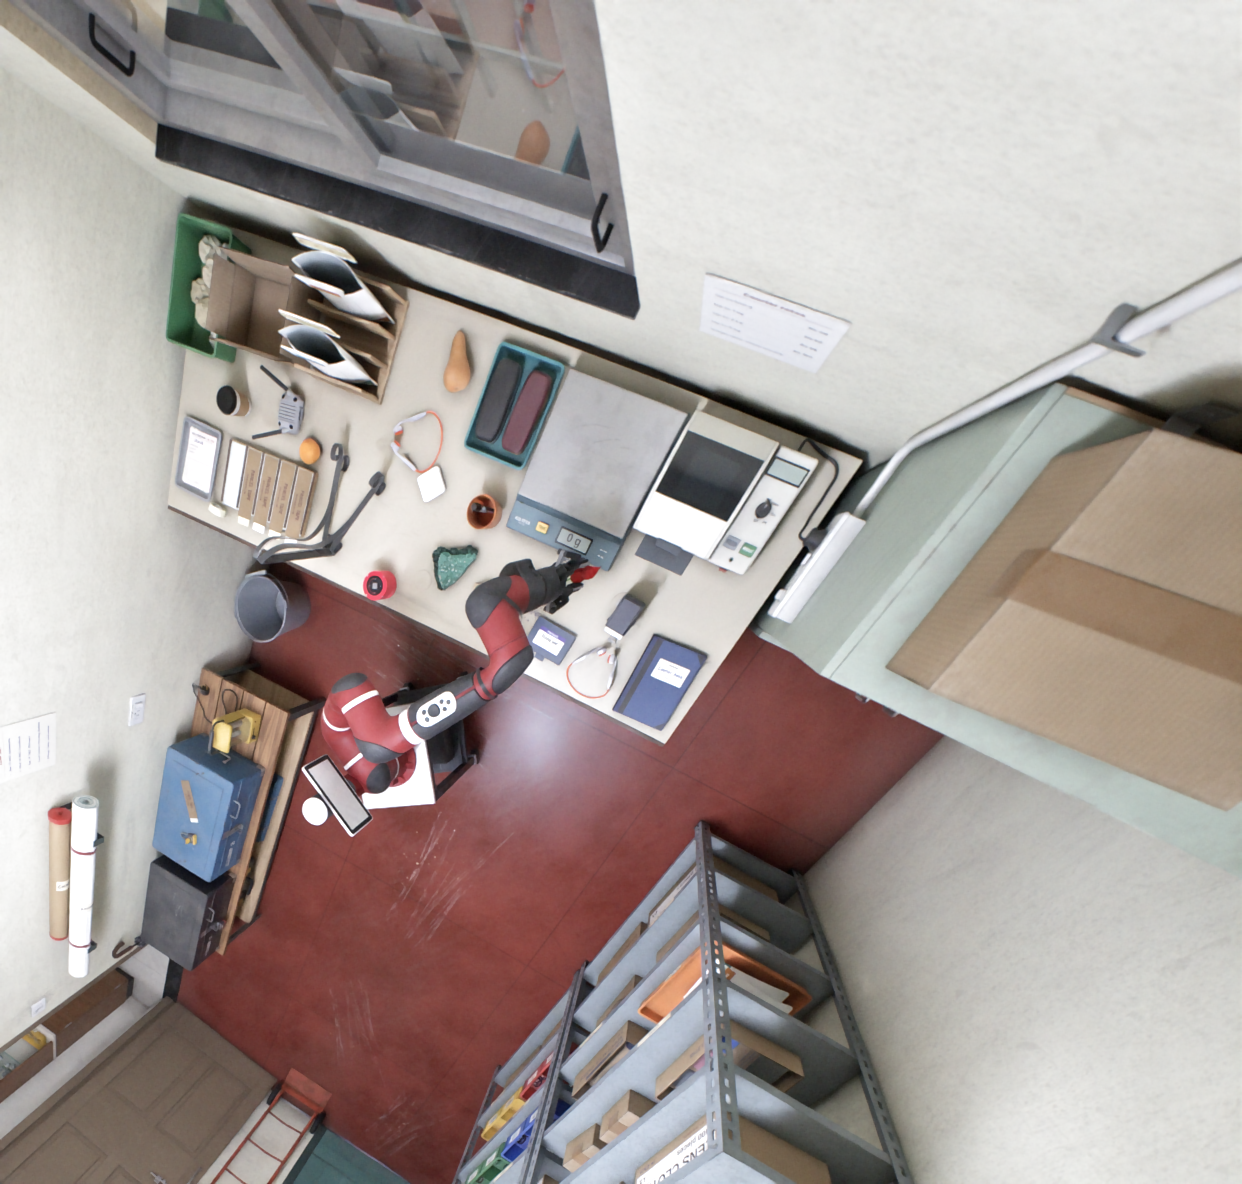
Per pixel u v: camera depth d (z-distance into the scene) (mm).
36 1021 3082
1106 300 520
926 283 613
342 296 1311
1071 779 810
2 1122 3960
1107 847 1197
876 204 533
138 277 1519
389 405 1563
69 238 1336
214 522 1934
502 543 1608
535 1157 2035
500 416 1437
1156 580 575
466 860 3034
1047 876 1297
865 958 1737
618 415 1322
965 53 367
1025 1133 1048
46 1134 3705
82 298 1432
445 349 1452
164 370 1733
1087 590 599
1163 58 321
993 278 560
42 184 1237
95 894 2947
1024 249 506
